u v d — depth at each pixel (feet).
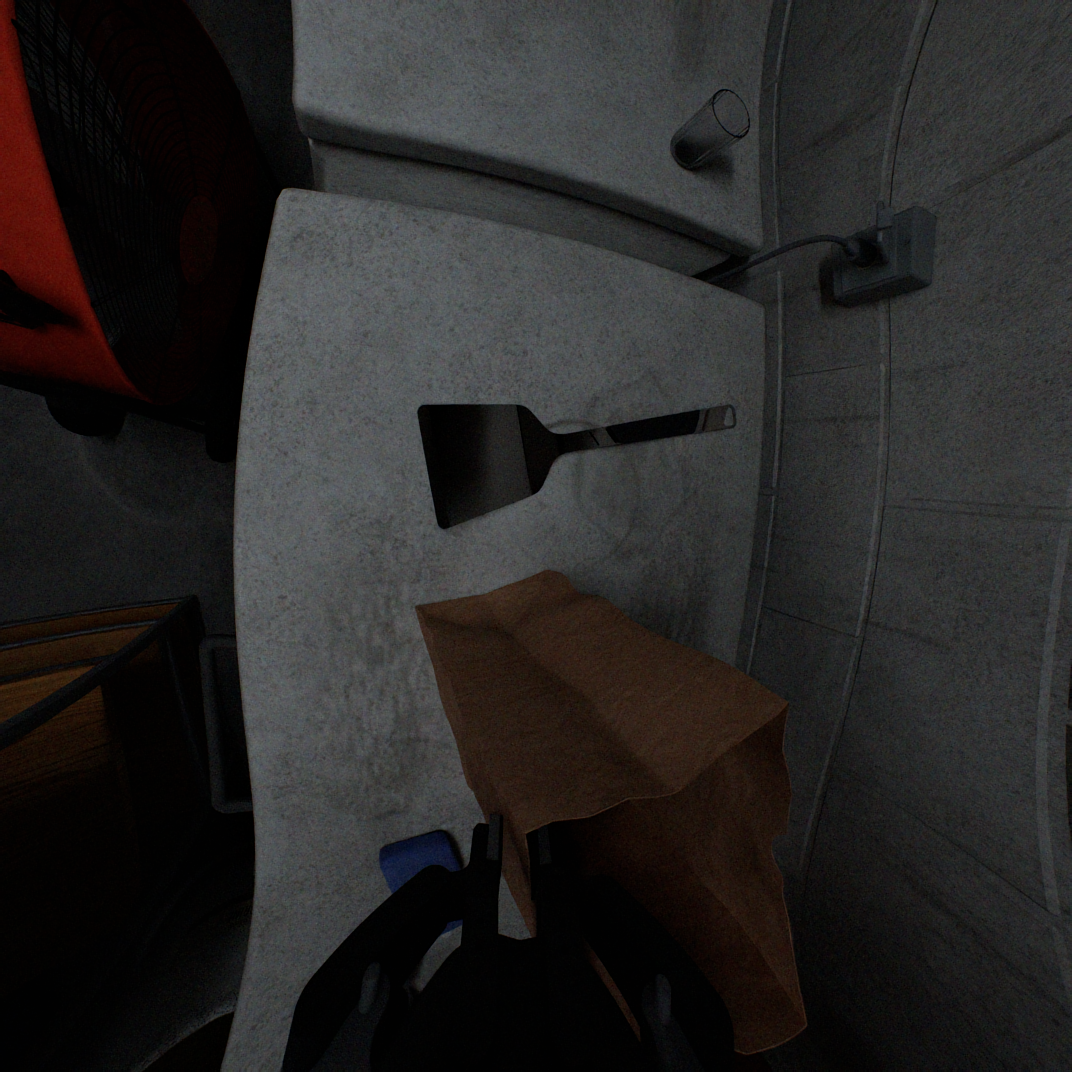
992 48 1.573
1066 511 1.275
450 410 1.589
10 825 2.188
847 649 1.949
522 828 0.570
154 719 2.925
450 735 1.729
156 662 2.917
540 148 1.682
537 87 1.652
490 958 0.384
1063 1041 1.365
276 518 1.461
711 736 0.744
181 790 3.015
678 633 2.080
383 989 0.384
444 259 1.594
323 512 1.518
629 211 1.996
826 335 2.155
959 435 1.533
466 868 0.536
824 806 1.906
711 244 2.205
